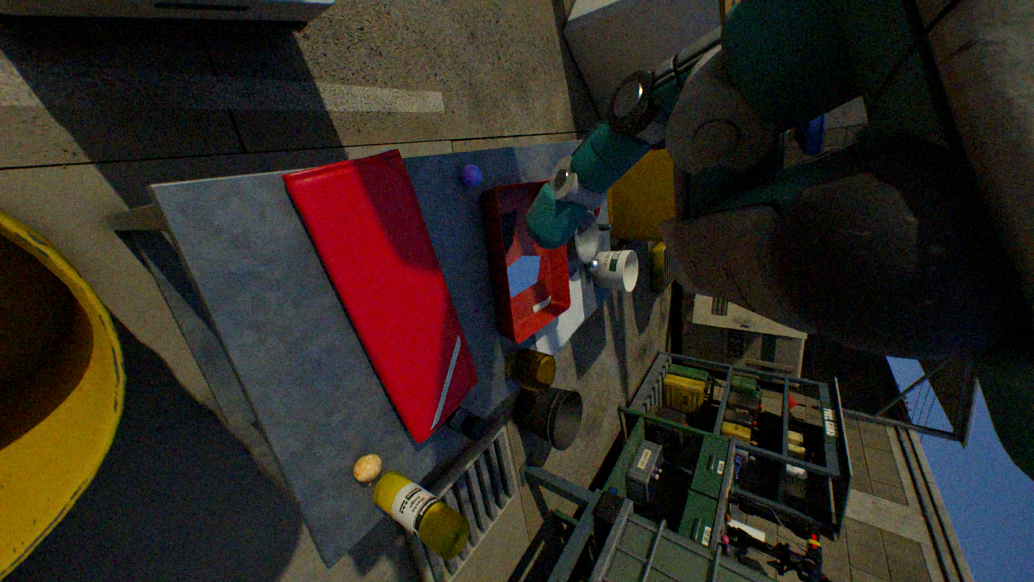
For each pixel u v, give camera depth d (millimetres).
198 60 773
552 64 1891
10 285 594
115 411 314
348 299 434
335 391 452
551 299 851
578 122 2167
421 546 1303
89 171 664
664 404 3759
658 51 1875
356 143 1068
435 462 599
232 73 821
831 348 4578
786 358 3775
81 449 323
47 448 378
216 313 350
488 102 1516
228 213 352
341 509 470
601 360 2736
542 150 790
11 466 387
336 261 417
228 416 722
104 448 310
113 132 684
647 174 1513
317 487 442
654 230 1575
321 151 990
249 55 844
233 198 354
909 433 3226
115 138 686
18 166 602
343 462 467
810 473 3020
